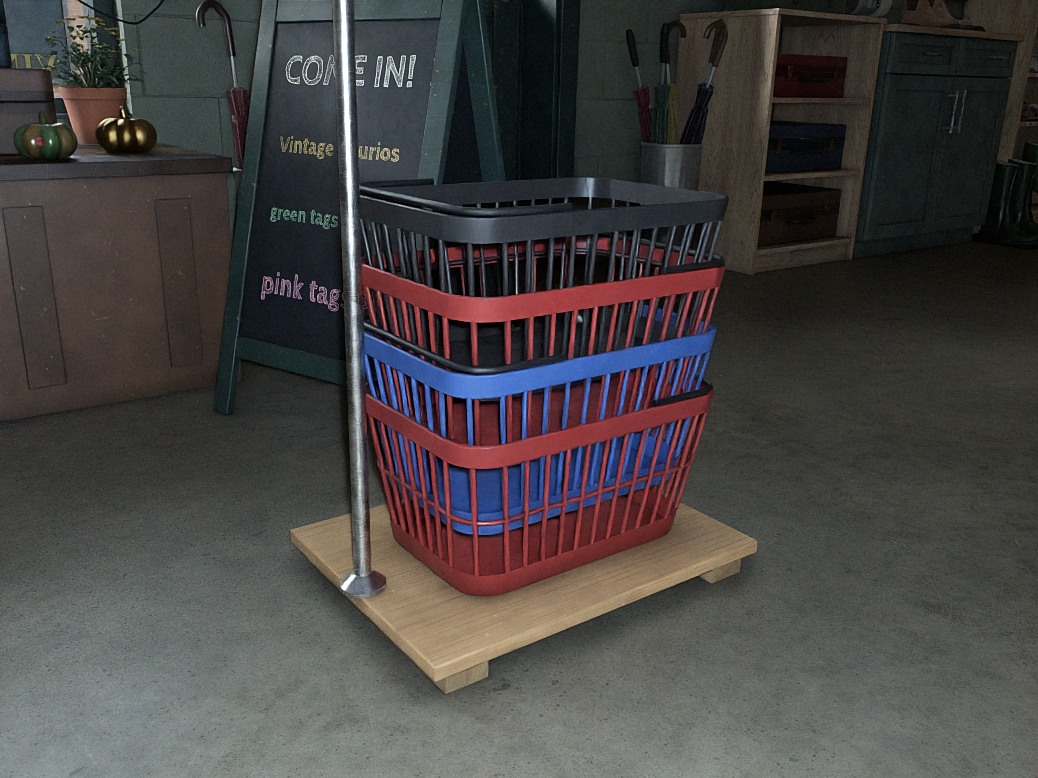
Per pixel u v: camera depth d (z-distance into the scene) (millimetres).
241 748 965
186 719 1007
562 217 1023
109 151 2015
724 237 3517
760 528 1470
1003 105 4082
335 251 1740
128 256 1902
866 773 949
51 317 1843
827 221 3715
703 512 1521
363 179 1700
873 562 1372
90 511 1479
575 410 1300
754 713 1036
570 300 1064
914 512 1537
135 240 1902
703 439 1834
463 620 1113
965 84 3865
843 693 1074
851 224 3745
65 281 1845
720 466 1706
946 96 3807
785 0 3312
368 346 1181
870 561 1375
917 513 1534
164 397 2007
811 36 3748
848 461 1741
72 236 1830
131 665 1097
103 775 924
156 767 936
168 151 2087
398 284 1099
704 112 3337
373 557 1255
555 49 3215
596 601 1160
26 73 1873
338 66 978
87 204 1831
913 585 1311
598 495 1199
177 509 1492
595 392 1377
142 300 1942
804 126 3493
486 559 1244
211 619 1193
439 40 1597
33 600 1227
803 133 3499
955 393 2146
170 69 2506
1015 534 1468
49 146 1804
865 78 3588
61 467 1641
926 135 3812
